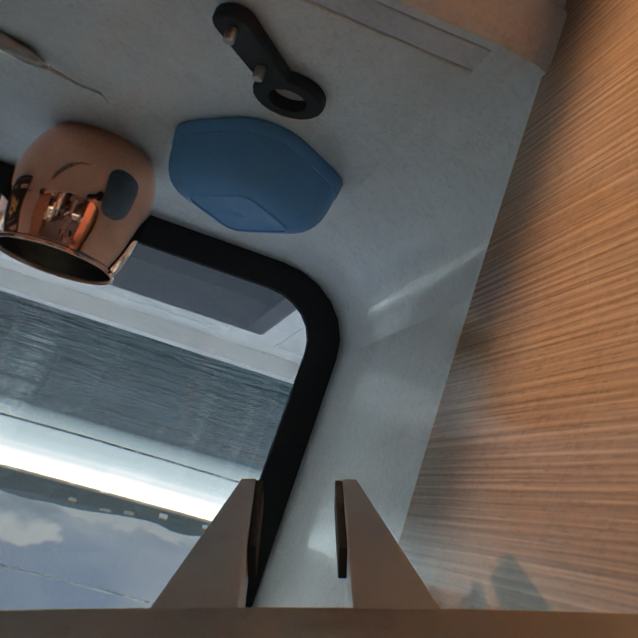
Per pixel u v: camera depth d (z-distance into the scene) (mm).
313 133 515
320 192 548
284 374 1810
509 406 291
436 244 558
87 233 571
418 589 182
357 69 437
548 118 366
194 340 1772
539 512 248
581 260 285
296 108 481
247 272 754
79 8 457
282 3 403
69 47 499
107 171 579
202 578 185
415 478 480
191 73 487
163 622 143
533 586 237
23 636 140
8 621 144
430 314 566
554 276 299
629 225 266
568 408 255
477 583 266
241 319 1464
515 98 417
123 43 478
